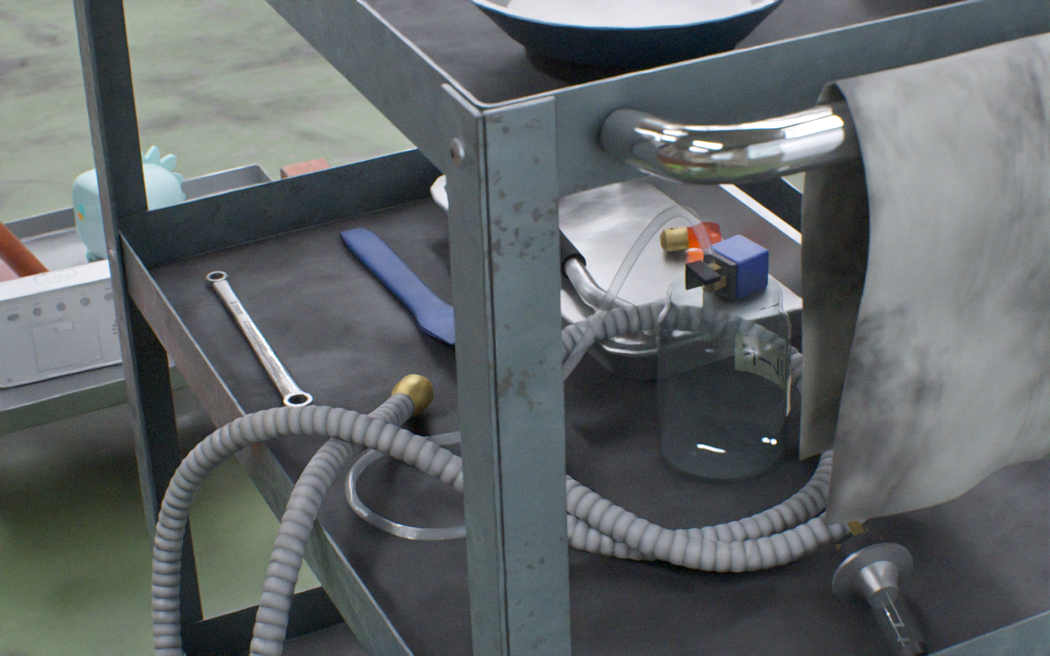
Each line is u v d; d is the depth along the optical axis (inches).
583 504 42.77
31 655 69.79
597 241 54.50
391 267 53.32
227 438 44.67
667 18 33.89
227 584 72.85
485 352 30.80
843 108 28.39
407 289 52.34
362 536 44.21
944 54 32.13
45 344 74.19
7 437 81.06
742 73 30.70
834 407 32.11
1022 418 31.29
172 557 46.45
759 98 31.02
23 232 83.70
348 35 33.42
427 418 47.94
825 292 31.13
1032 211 29.29
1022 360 30.68
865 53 31.48
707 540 42.20
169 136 103.33
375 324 51.53
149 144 102.65
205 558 74.15
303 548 41.58
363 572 43.16
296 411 43.94
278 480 44.26
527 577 32.96
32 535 75.57
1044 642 39.36
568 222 55.43
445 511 44.88
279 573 41.15
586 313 51.45
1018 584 42.06
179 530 46.32
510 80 33.29
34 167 100.98
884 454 30.28
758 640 40.91
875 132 28.13
